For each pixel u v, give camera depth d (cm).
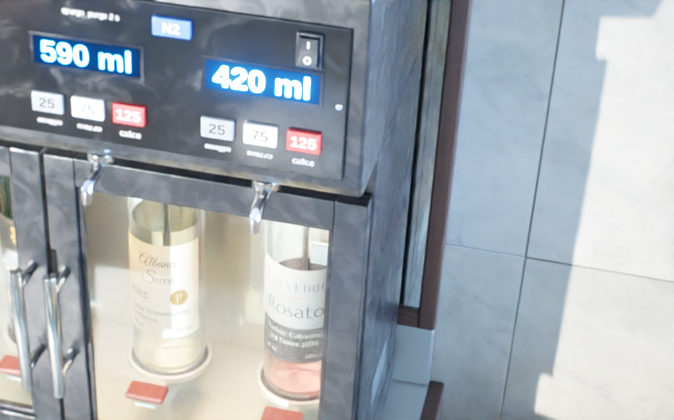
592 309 149.0
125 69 105.2
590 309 149.0
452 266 149.9
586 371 153.6
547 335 152.1
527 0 131.4
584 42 132.4
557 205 142.9
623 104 135.0
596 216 142.6
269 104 104.2
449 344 155.7
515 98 137.3
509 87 136.8
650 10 129.1
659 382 152.2
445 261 149.8
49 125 109.7
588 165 139.6
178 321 137.8
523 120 138.4
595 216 142.6
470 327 153.8
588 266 146.1
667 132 135.6
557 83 135.4
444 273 150.6
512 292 150.0
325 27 99.7
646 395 153.6
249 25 100.9
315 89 102.5
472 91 138.0
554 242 145.4
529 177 141.8
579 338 151.4
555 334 151.8
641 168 138.4
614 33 131.2
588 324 150.1
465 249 148.3
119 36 103.8
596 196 141.3
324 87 102.3
